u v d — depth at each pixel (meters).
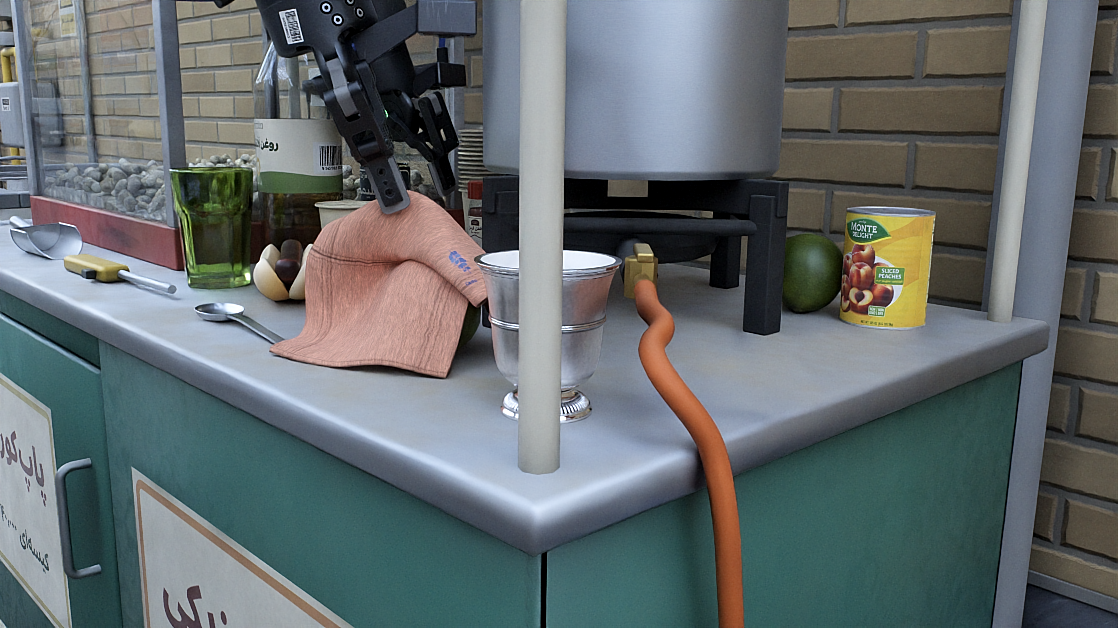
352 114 0.639
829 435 0.636
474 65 1.812
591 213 0.982
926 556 0.813
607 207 1.031
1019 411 1.066
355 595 0.622
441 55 1.033
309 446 0.641
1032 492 1.091
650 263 0.686
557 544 0.469
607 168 0.779
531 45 0.448
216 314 0.824
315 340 0.739
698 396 0.632
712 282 1.045
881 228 0.830
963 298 1.187
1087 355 1.091
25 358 1.129
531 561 0.484
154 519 0.880
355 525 0.610
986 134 1.141
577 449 0.528
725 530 0.533
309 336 0.746
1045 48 0.990
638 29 0.754
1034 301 1.040
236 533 0.749
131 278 0.995
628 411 0.598
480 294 0.666
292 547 0.680
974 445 0.847
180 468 0.818
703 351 0.755
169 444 0.830
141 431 0.877
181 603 0.857
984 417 0.853
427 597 0.559
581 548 0.504
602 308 0.569
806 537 0.666
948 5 1.153
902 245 0.828
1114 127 1.041
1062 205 1.020
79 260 1.061
